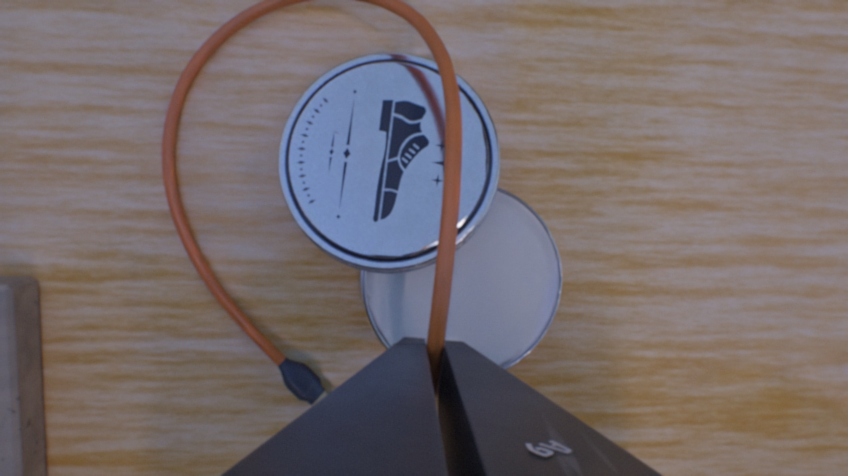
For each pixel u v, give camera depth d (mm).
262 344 200
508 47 202
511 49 202
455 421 101
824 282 225
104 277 199
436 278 131
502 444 75
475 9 200
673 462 228
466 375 109
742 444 230
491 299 198
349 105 188
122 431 206
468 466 80
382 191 184
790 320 225
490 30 201
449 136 139
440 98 187
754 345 225
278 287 205
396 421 80
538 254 197
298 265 205
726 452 229
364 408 85
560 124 207
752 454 231
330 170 186
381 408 85
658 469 228
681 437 227
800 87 214
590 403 222
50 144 192
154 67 192
